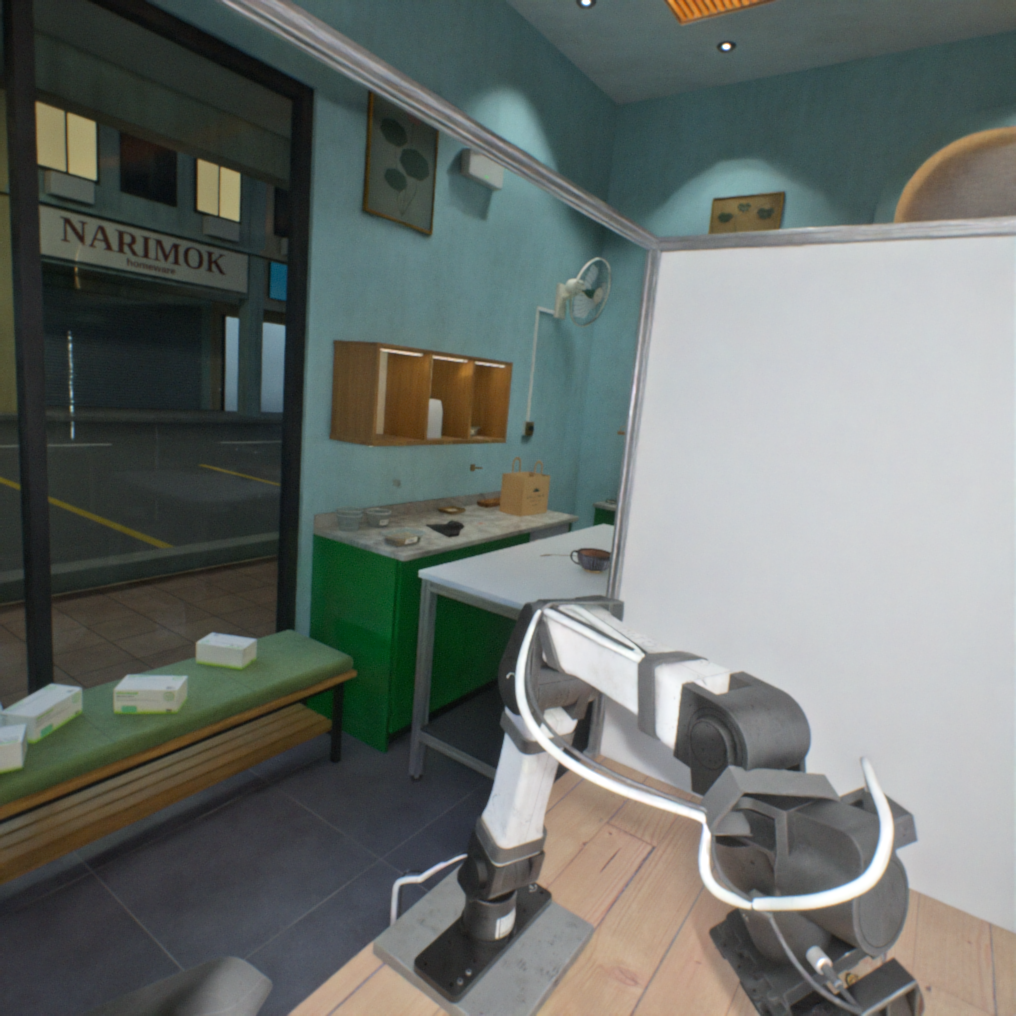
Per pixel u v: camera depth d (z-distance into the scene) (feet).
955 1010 2.537
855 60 11.479
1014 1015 2.539
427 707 8.104
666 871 3.149
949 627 2.995
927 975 2.688
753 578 3.483
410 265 9.909
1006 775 2.921
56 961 5.371
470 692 10.481
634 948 2.690
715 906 2.956
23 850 5.897
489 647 10.326
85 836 6.135
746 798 1.404
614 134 14.167
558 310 13.340
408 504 10.684
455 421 10.442
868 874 1.202
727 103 12.775
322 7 7.992
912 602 3.071
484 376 11.290
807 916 1.293
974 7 9.758
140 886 6.207
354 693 9.005
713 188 13.068
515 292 12.200
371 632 8.693
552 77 12.016
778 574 3.408
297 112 8.133
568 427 14.683
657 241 3.550
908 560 3.065
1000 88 10.377
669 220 13.640
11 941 5.514
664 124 13.526
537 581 7.784
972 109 10.602
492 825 2.399
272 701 7.431
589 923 2.722
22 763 5.512
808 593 3.331
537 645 2.043
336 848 6.936
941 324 2.912
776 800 1.383
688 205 13.385
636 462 3.810
